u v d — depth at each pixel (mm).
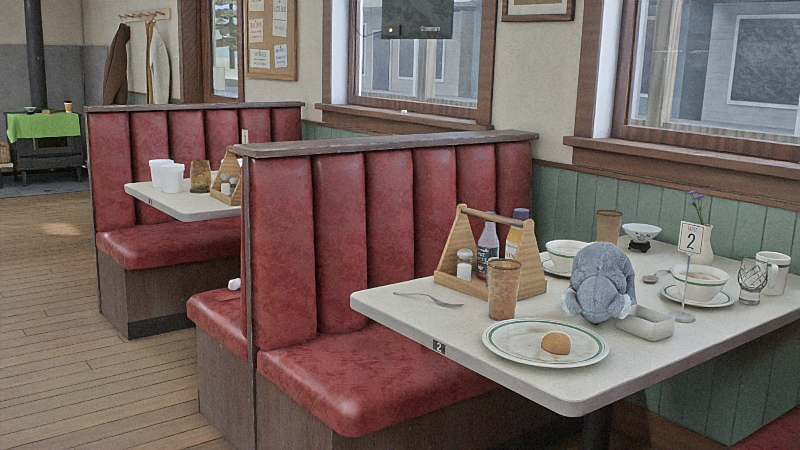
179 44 5505
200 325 2550
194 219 2599
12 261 4493
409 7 3469
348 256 2263
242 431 2393
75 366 3041
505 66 2891
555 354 1414
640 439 2573
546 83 2736
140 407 2712
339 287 2261
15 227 5340
